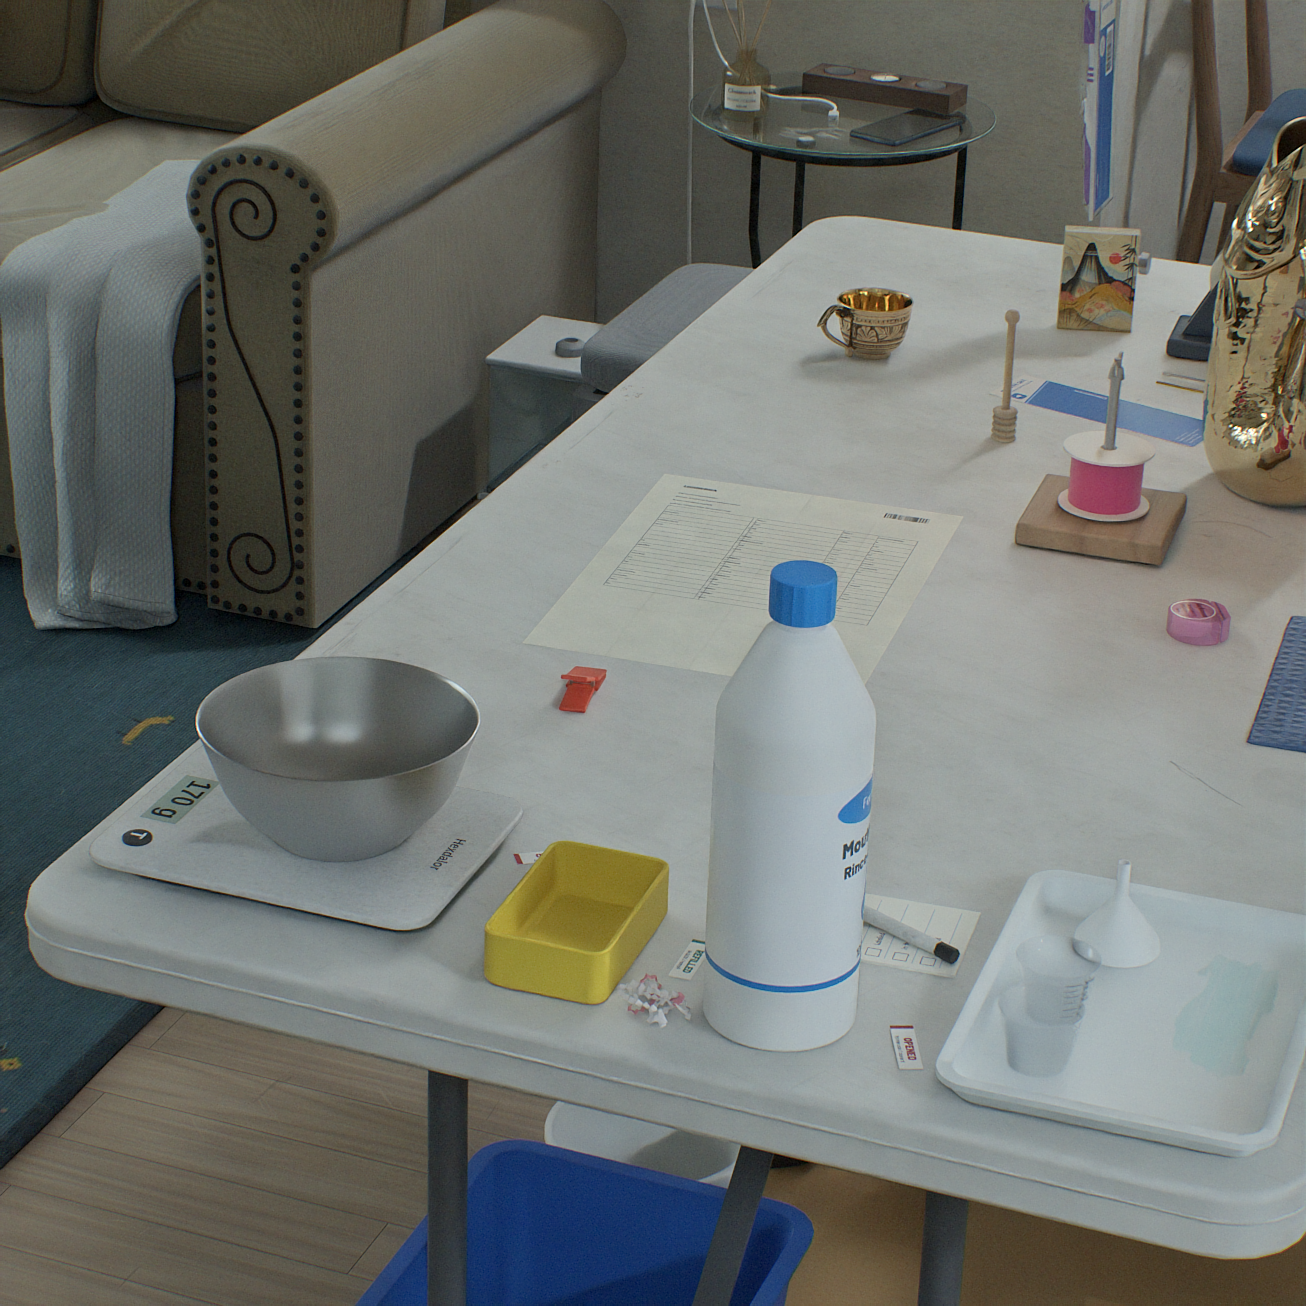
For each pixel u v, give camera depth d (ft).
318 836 6.048
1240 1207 5.365
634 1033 5.763
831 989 5.686
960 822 6.537
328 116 12.485
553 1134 8.372
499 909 5.919
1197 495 8.198
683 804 6.571
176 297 12.485
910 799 6.622
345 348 12.662
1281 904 6.267
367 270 12.723
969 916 6.173
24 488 12.948
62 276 12.635
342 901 6.046
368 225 12.445
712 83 14.794
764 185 14.896
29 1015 10.223
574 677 6.922
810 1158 5.634
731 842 5.584
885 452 8.405
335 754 6.430
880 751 6.818
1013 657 7.270
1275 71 16.114
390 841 6.134
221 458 12.686
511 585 7.550
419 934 6.059
